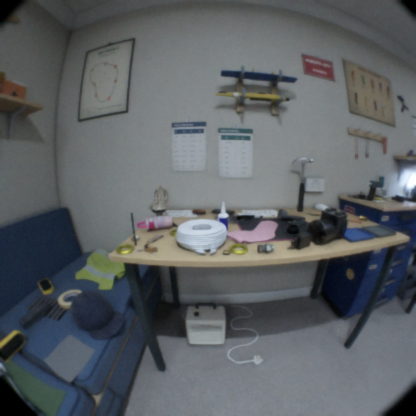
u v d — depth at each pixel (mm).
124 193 1011
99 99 886
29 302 461
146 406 409
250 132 941
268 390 498
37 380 178
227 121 932
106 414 224
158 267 1058
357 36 754
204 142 953
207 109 919
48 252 762
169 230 666
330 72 844
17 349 229
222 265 443
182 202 1022
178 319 998
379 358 453
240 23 793
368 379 372
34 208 784
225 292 1149
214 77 879
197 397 485
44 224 772
